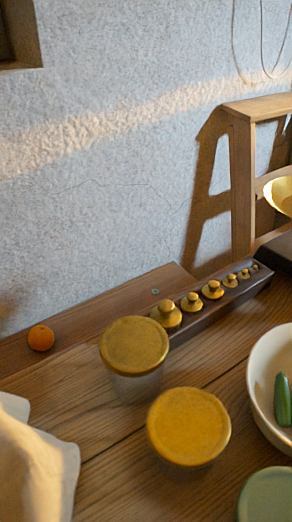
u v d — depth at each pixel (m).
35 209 0.821
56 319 0.985
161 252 1.175
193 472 0.385
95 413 0.448
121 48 0.711
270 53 0.947
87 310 1.008
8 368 0.861
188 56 0.811
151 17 0.705
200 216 1.184
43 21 0.595
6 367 0.863
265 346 0.437
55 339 0.930
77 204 0.883
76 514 0.352
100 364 0.508
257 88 1.000
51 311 1.040
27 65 0.690
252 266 0.618
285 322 0.553
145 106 0.828
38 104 0.685
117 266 1.095
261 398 0.432
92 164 0.842
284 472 0.291
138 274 1.173
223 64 0.881
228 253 1.420
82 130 0.773
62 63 0.661
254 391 0.429
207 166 1.071
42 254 0.907
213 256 1.372
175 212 1.104
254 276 0.588
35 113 0.692
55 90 0.687
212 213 1.213
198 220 1.189
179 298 0.556
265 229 1.490
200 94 0.899
